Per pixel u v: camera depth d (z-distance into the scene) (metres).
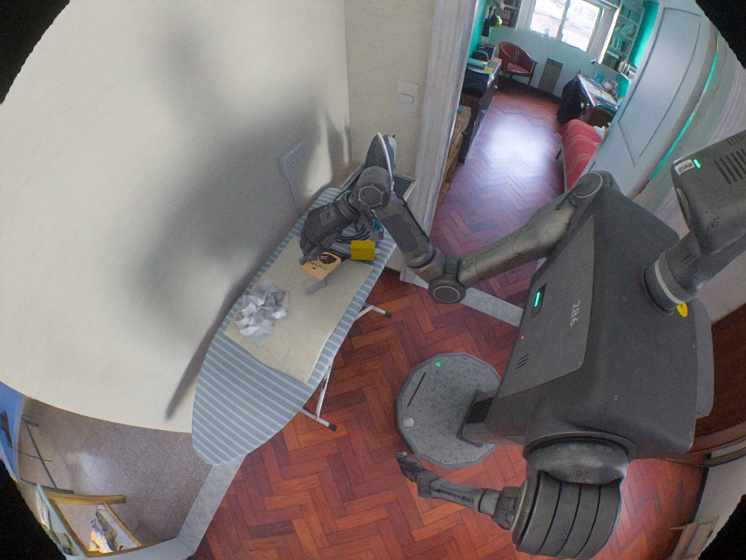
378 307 1.756
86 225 0.305
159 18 0.233
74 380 0.324
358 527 1.094
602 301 0.238
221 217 0.644
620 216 0.290
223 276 0.737
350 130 1.065
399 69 0.763
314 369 0.694
